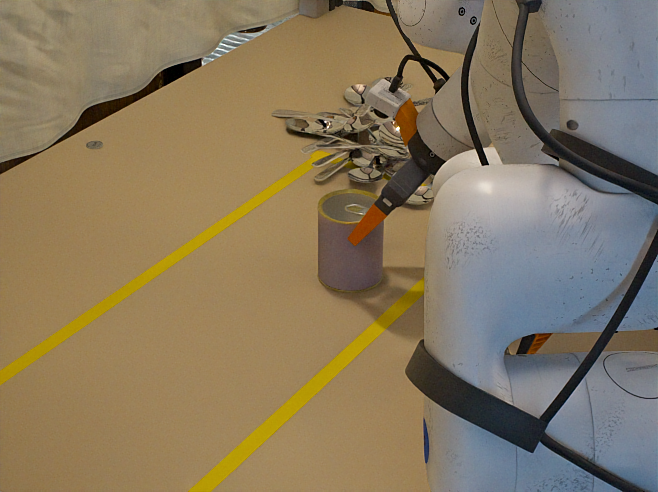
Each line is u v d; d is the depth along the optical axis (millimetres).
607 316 688
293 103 1840
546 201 675
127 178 1645
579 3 672
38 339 1343
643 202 672
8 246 1502
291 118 1798
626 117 670
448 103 1256
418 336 1351
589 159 677
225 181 1640
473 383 675
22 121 1673
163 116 1801
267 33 2065
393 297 1414
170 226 1543
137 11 1819
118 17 1793
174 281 1439
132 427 1222
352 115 1757
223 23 2034
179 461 1180
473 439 680
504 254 667
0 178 1643
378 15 2134
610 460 684
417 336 1351
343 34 2063
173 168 1669
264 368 1302
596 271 671
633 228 671
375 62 1967
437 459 703
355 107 1782
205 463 1178
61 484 1153
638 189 657
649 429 685
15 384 1277
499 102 916
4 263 1470
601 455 683
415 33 1239
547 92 898
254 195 1609
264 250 1497
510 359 718
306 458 1185
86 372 1295
